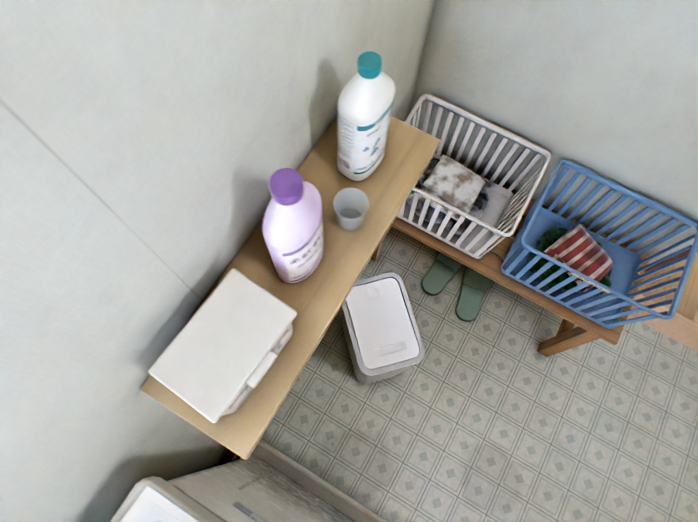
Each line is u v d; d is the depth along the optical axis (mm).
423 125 1389
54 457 561
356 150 705
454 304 1734
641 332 1707
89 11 310
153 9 356
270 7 492
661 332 1707
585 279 1117
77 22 306
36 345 430
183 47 405
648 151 1086
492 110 1237
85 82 334
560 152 1233
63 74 316
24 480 528
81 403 553
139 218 473
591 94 1041
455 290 1753
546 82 1076
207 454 1302
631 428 1591
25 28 279
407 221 1395
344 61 751
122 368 601
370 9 739
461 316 1704
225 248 703
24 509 561
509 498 1512
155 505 642
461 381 1638
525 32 1000
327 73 714
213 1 410
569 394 1627
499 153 1362
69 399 525
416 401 1613
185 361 587
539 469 1543
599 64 972
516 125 1236
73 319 459
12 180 322
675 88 932
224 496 821
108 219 431
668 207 1195
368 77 597
